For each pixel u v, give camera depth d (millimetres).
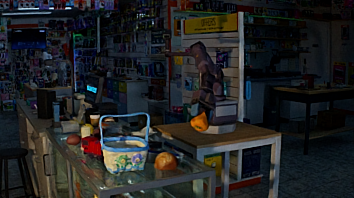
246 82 3770
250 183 3903
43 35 9559
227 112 2081
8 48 11719
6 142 5797
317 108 7423
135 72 7646
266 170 4382
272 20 7111
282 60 7563
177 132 2121
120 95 7249
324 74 8265
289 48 7626
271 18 7303
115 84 7461
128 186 1361
